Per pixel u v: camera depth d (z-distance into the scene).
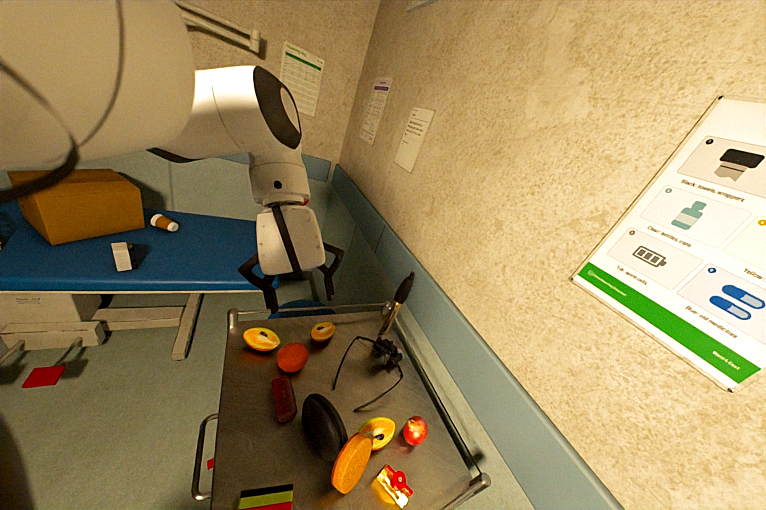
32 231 0.813
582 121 0.403
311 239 0.374
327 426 0.374
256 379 0.462
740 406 0.242
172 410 0.991
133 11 0.072
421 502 0.388
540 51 0.472
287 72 1.213
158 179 1.231
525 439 0.425
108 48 0.067
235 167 1.360
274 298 0.370
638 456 0.310
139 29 0.075
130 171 1.160
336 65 1.290
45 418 0.804
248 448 0.368
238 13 1.018
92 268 0.794
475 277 0.578
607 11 0.375
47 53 0.054
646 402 0.310
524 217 0.483
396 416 0.501
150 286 0.856
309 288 1.981
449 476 0.437
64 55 0.057
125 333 1.168
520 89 0.507
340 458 0.348
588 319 0.378
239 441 0.371
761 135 0.241
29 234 0.798
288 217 0.360
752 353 0.237
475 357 0.535
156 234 1.053
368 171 1.165
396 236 0.872
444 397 0.634
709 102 0.278
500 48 0.556
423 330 0.696
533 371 0.445
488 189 0.563
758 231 0.240
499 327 0.513
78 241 0.860
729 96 0.262
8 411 0.773
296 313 1.024
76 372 0.957
